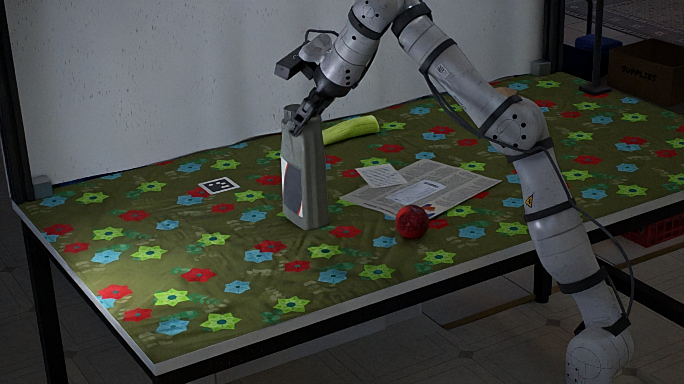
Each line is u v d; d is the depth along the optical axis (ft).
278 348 6.350
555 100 9.413
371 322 10.489
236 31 8.486
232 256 7.010
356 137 8.794
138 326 6.271
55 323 8.259
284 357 10.101
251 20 8.523
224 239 7.232
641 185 7.779
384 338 10.461
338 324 6.521
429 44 6.371
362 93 9.223
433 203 7.620
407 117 9.163
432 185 7.876
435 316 10.794
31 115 7.883
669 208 7.720
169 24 8.171
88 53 7.915
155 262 6.971
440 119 9.094
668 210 7.722
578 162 8.187
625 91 16.450
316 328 6.446
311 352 10.241
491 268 7.019
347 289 6.575
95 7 7.820
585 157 8.269
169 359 5.954
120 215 7.620
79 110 8.037
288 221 7.444
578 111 9.155
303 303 6.443
